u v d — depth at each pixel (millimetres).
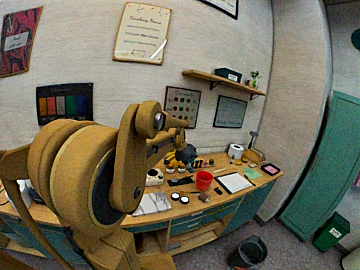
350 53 465
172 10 653
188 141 1131
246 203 969
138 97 828
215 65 960
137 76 771
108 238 138
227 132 1289
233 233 1240
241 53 1009
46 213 312
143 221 492
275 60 1154
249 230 1267
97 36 550
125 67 716
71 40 473
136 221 483
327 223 761
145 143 101
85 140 68
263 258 693
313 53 693
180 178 804
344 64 626
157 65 794
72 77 584
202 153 1241
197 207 624
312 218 873
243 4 788
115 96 760
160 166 952
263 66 1178
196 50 852
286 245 926
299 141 1005
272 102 1289
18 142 462
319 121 867
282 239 1035
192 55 857
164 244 765
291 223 1133
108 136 78
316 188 938
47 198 51
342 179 628
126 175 75
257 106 1352
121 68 708
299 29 723
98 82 678
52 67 480
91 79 650
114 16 531
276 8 849
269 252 902
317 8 374
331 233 575
